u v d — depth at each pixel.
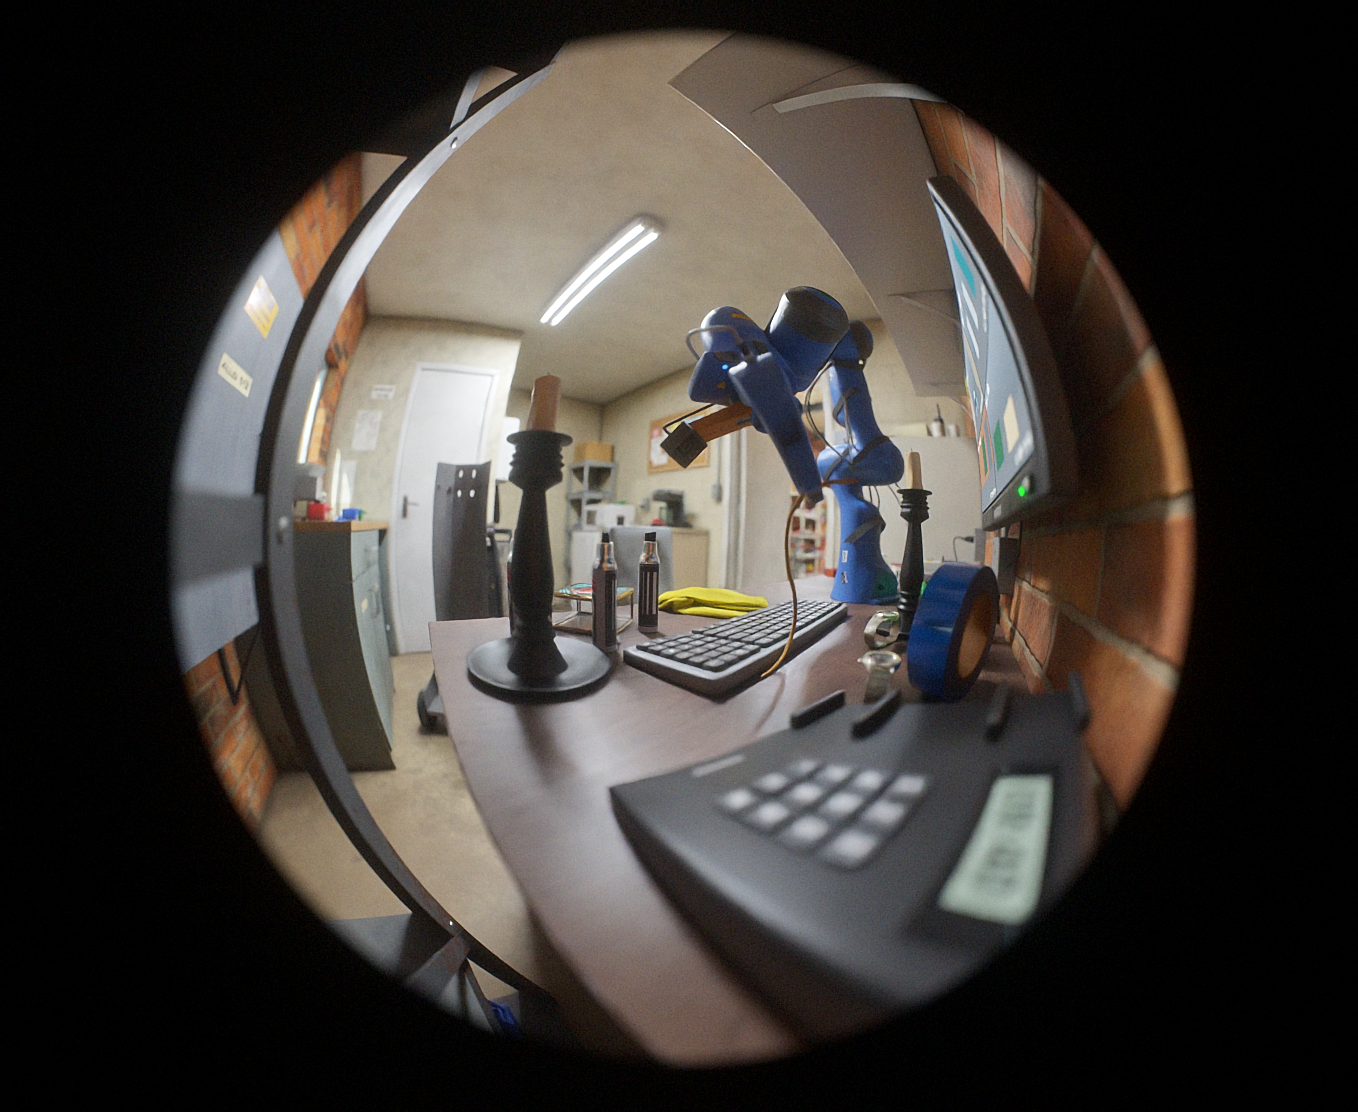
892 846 0.053
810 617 0.501
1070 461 0.072
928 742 0.111
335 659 0.563
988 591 0.211
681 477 3.054
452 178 0.428
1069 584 0.134
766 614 0.540
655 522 2.969
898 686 0.278
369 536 0.922
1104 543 0.077
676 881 0.075
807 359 0.386
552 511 3.743
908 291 0.441
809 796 0.100
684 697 0.293
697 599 0.653
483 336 1.849
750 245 1.209
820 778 0.113
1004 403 0.151
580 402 3.835
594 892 0.077
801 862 0.062
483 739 0.178
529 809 0.124
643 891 0.082
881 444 0.669
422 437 1.698
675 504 2.800
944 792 0.067
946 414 1.405
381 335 1.224
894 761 0.109
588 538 3.087
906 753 0.111
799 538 7.747
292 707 0.071
